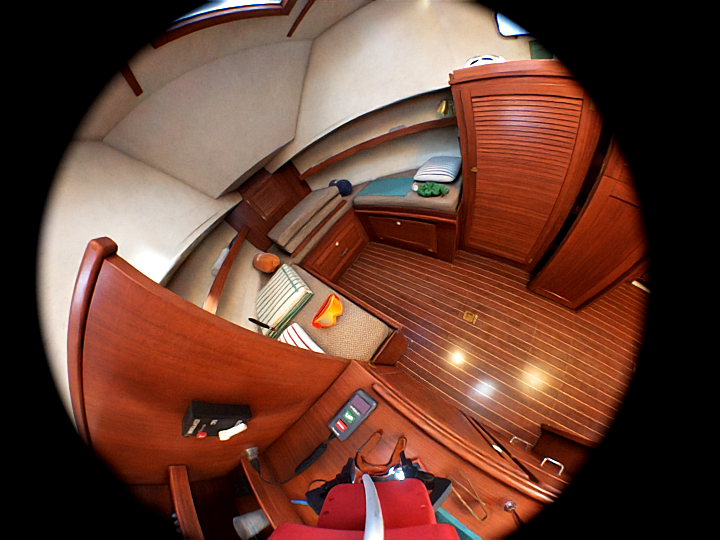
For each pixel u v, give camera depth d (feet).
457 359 2.411
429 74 1.201
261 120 2.114
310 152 4.633
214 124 1.401
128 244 0.680
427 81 1.363
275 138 2.900
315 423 0.928
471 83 0.673
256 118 1.977
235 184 3.416
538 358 1.350
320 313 2.107
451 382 2.215
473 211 2.496
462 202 2.583
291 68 1.314
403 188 3.486
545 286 1.626
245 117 1.768
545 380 1.038
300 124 2.977
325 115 2.695
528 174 1.080
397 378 1.526
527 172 1.071
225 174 2.564
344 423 0.790
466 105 0.995
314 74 1.635
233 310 3.064
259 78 1.176
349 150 3.835
